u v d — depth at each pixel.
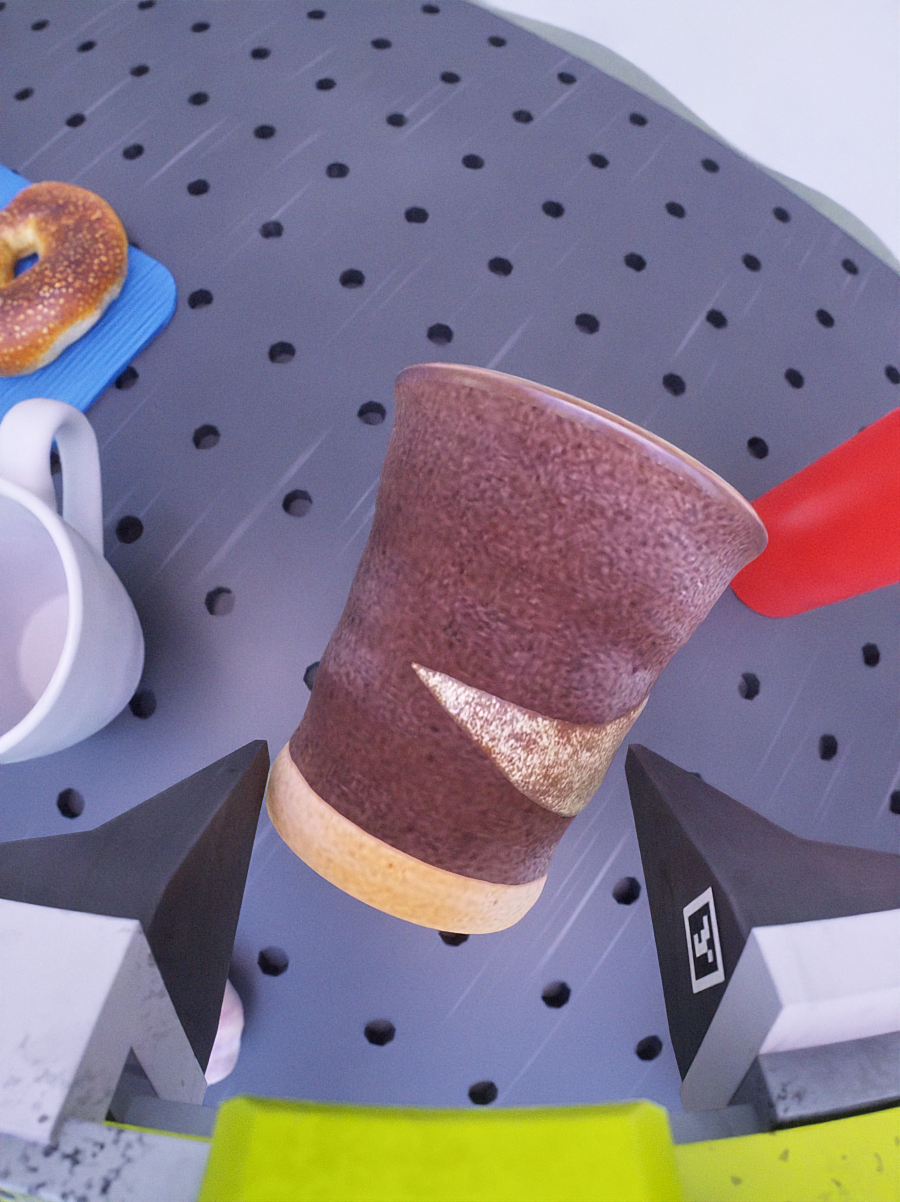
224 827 0.106
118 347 0.293
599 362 0.320
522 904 0.123
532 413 0.104
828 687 0.297
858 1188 0.050
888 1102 0.059
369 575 0.126
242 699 0.271
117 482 0.284
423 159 0.337
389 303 0.315
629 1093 0.250
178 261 0.310
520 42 0.368
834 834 0.283
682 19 0.326
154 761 0.262
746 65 0.318
